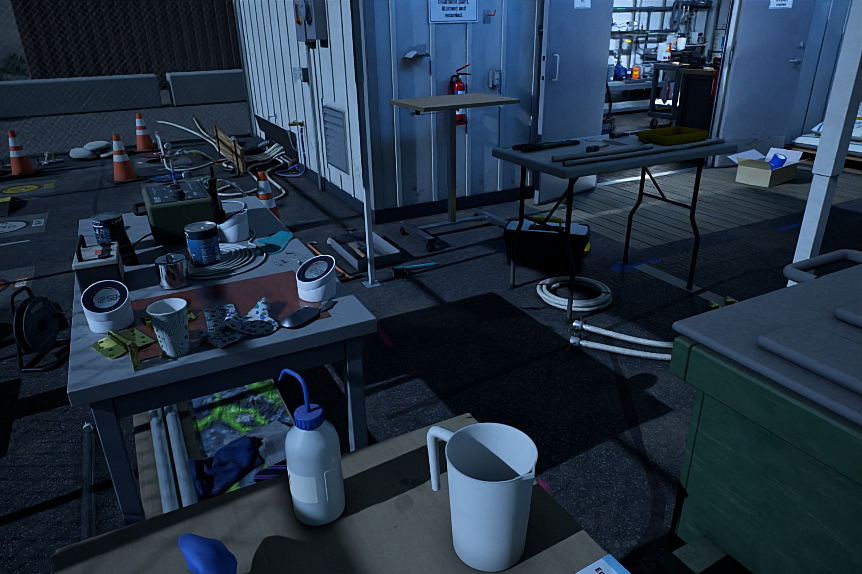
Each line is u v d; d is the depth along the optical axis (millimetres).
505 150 3052
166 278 1592
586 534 817
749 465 828
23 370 2695
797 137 6259
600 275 3590
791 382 726
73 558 797
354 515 857
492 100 3889
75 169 6639
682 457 2090
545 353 2762
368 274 3678
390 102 4020
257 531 834
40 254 4129
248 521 851
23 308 2703
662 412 2331
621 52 10027
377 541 813
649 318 3063
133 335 1367
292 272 1704
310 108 5520
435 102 3853
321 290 1509
